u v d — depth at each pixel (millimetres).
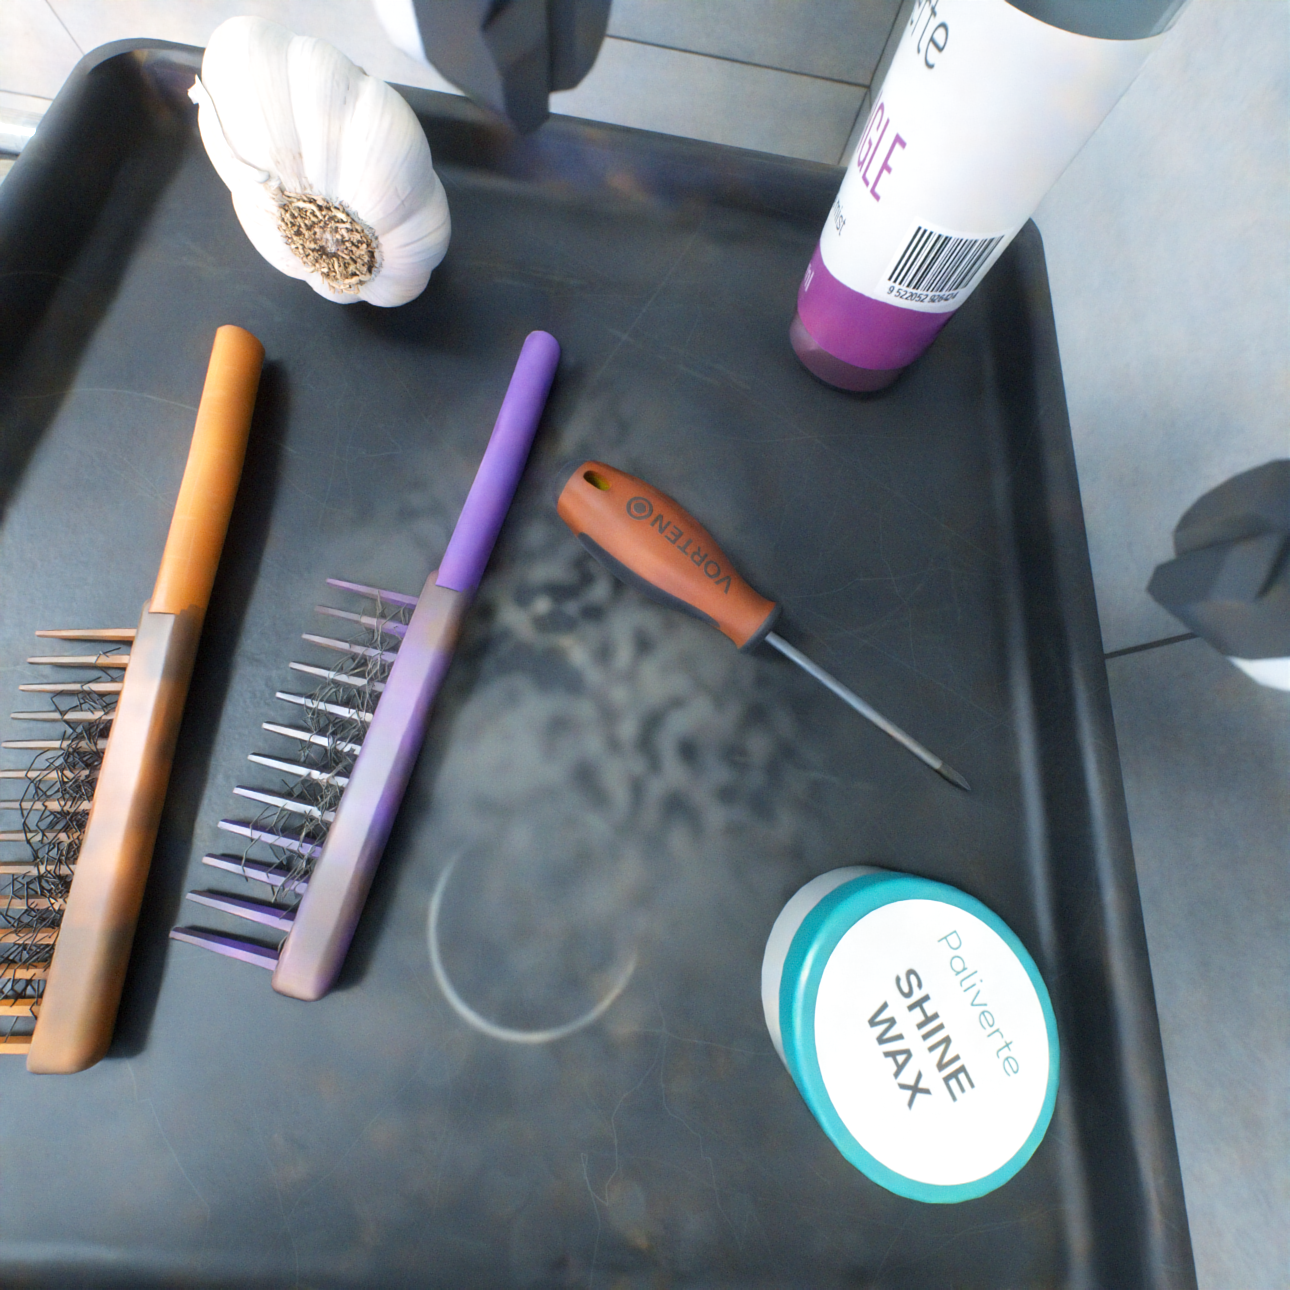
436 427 165
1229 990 204
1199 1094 209
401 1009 123
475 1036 123
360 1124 116
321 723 138
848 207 139
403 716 131
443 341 174
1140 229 282
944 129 112
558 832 136
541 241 189
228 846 128
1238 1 246
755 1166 121
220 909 121
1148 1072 116
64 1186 109
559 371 175
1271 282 219
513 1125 119
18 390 153
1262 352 219
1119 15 113
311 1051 119
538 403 158
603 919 132
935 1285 118
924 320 151
